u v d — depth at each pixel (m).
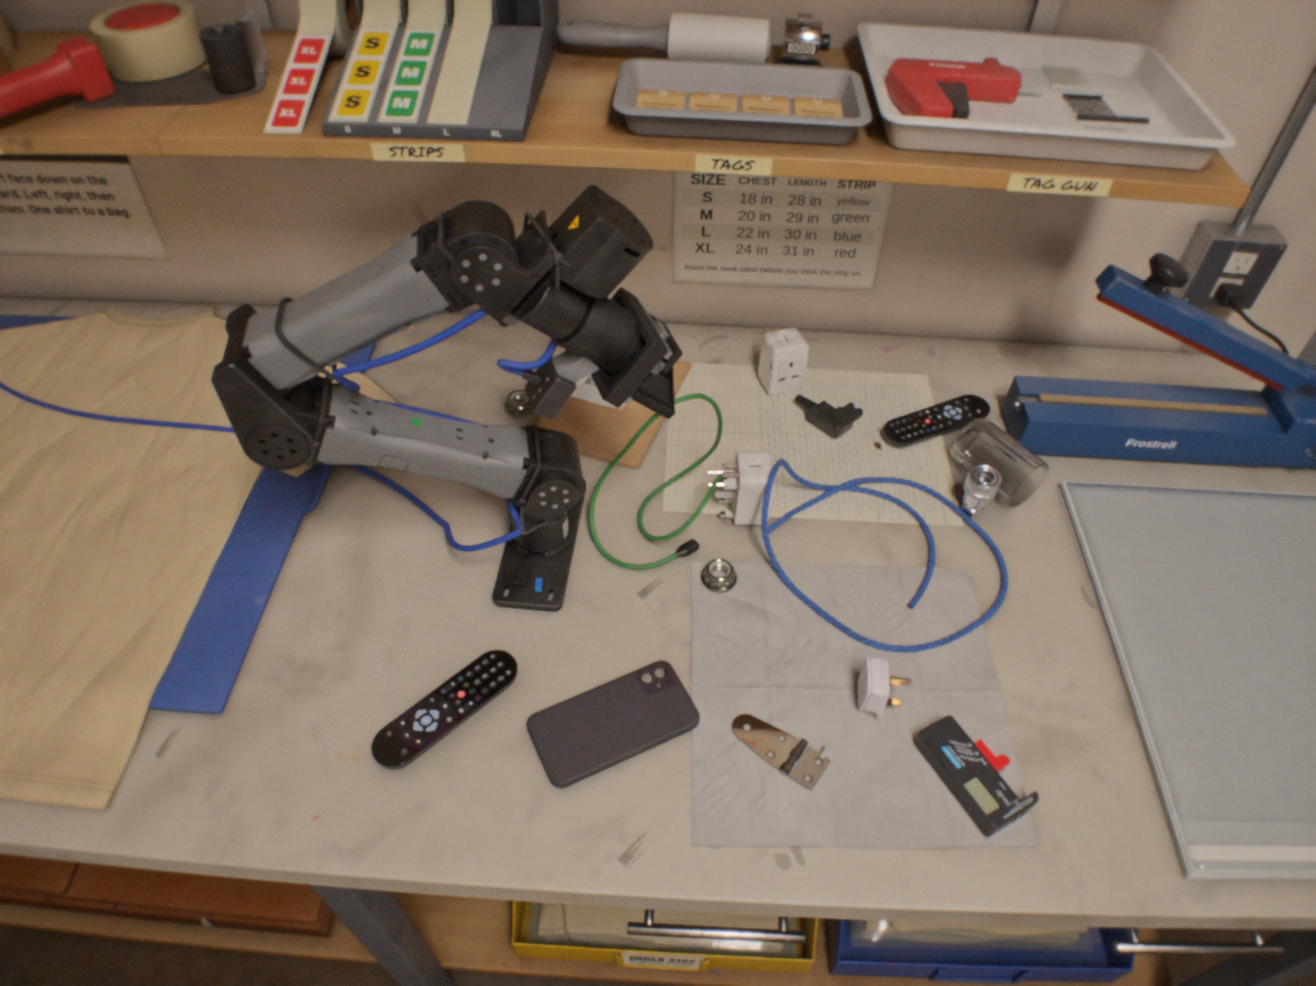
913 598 0.938
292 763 0.802
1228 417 1.066
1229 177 0.787
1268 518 1.019
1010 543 1.001
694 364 1.200
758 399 1.155
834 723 0.843
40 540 0.949
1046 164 0.787
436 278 0.683
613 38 0.886
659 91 0.852
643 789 0.796
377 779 0.795
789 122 0.766
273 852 0.746
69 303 1.268
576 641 0.900
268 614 0.911
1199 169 0.790
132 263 1.230
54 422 1.076
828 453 1.091
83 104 0.828
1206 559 0.974
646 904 0.749
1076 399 1.077
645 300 1.242
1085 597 0.952
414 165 1.102
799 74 0.843
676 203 1.125
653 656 0.891
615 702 0.842
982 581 0.964
